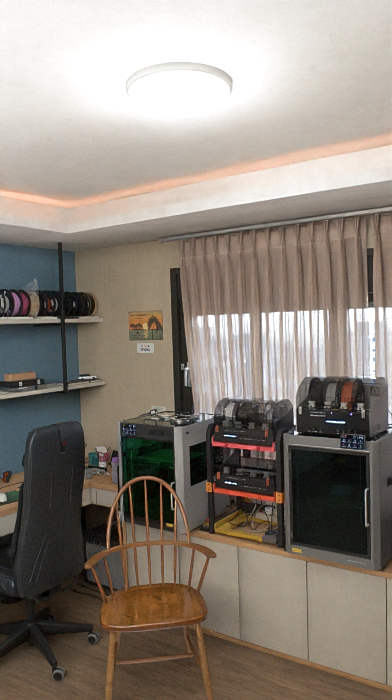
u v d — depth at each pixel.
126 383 4.363
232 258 3.729
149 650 3.197
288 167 3.000
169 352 4.119
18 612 3.674
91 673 2.992
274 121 2.346
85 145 2.577
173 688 2.846
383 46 1.716
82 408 4.641
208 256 3.830
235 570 3.226
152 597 2.905
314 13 1.521
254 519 3.489
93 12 1.483
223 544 3.263
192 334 3.912
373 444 2.691
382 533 2.739
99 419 4.540
